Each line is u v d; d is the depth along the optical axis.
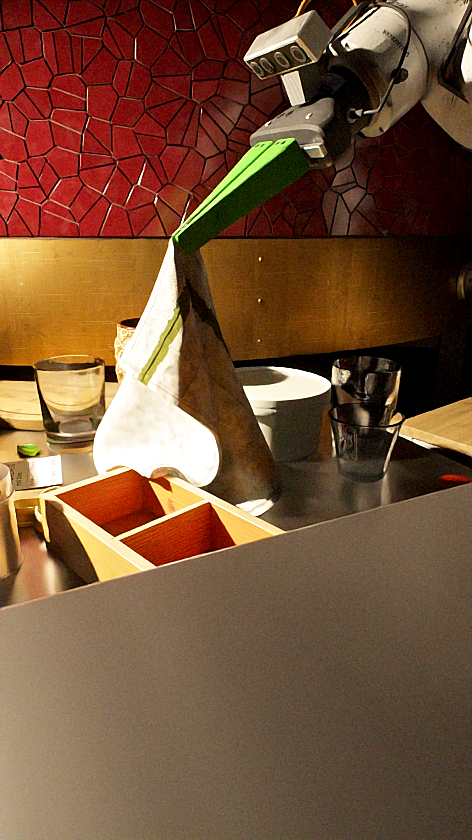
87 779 0.110
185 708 0.126
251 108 0.815
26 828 0.101
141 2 0.744
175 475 0.514
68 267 0.840
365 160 0.909
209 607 0.159
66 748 0.117
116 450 0.588
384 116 0.501
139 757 0.115
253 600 0.162
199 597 0.163
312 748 0.117
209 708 0.126
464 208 1.096
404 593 0.165
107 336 0.878
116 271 0.847
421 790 0.108
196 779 0.110
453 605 0.160
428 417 0.926
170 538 0.442
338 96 0.477
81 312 0.863
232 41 0.780
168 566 0.178
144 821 0.102
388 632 0.150
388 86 0.474
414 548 0.188
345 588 0.168
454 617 0.155
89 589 0.167
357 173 0.909
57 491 0.478
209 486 0.559
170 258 0.476
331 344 0.981
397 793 0.108
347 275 0.952
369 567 0.178
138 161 0.806
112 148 0.798
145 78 0.773
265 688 0.132
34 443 0.717
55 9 0.737
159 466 0.503
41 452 0.689
